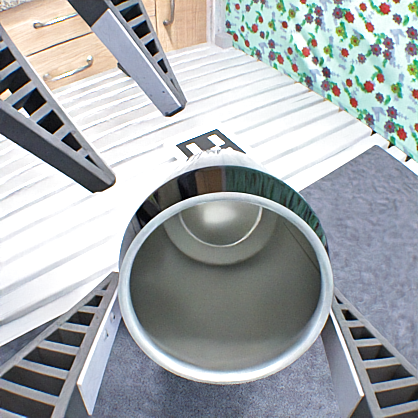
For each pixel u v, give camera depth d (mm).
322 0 471
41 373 71
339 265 345
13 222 379
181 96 141
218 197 86
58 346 81
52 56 782
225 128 504
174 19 932
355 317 102
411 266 342
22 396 63
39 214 389
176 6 913
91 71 886
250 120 520
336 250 358
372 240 367
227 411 249
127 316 93
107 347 96
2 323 298
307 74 583
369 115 512
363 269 341
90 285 329
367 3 407
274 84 600
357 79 499
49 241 372
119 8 122
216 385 265
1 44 84
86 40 815
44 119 102
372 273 338
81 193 413
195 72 626
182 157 459
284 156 483
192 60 673
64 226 378
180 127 504
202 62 657
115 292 108
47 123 103
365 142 494
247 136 492
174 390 260
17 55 88
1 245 356
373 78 472
